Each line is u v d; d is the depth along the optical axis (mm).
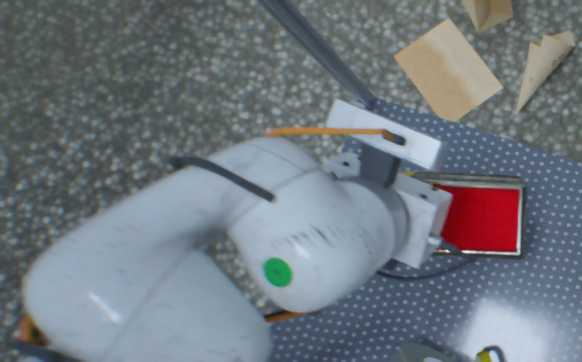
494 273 727
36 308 251
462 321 719
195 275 281
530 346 710
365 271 342
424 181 499
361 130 335
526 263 727
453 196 612
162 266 270
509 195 614
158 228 272
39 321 254
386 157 384
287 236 307
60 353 240
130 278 258
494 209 614
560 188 742
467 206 612
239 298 299
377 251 353
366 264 338
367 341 720
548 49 1552
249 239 312
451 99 1628
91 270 252
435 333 718
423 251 431
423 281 730
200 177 292
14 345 249
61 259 254
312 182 328
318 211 319
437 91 1634
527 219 737
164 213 276
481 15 1571
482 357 645
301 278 311
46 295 249
